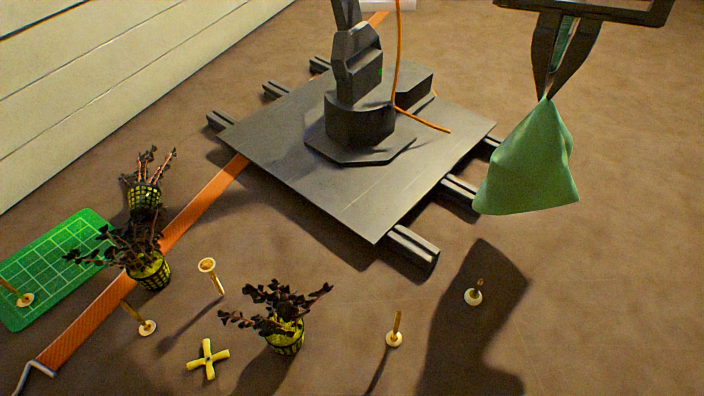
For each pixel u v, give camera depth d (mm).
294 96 800
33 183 659
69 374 469
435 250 556
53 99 647
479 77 922
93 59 688
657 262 581
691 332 508
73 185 679
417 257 555
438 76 923
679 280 560
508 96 870
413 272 567
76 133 702
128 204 650
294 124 738
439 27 1097
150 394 455
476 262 579
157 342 496
